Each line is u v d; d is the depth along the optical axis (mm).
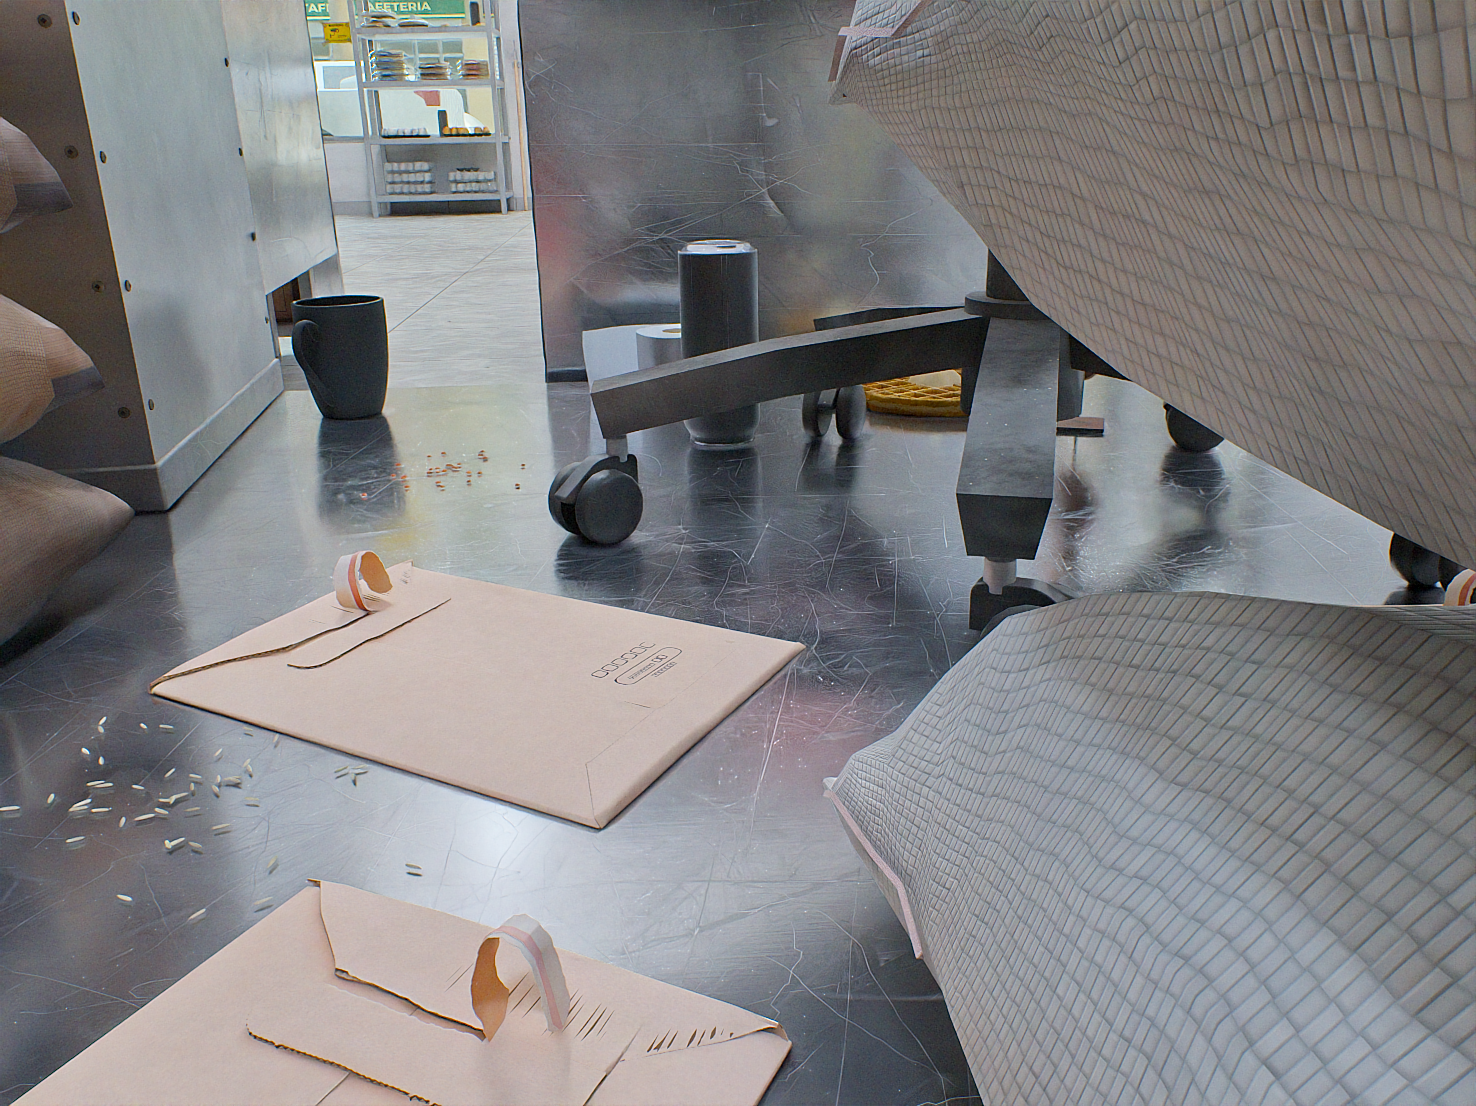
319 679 559
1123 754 198
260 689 553
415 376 2313
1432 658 150
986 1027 215
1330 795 152
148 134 889
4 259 783
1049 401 594
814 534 774
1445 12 88
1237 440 182
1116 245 187
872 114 254
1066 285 212
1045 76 178
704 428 990
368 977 355
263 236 1808
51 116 760
